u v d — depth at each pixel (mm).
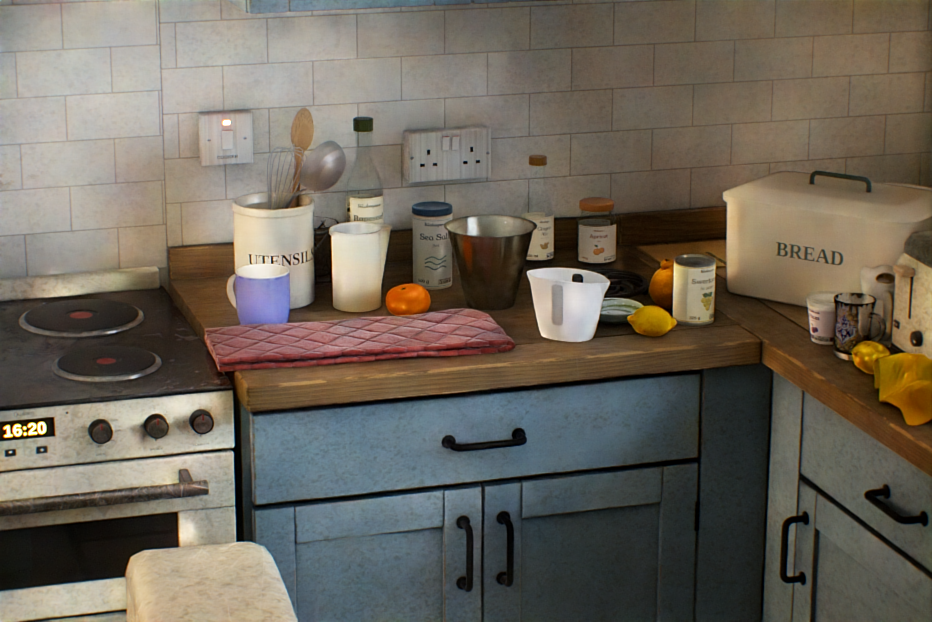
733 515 3617
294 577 3419
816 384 3336
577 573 3572
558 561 3556
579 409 3484
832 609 3449
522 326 3574
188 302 3706
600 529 3563
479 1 3540
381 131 3885
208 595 1800
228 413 3325
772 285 3703
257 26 3771
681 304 3577
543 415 3469
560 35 3934
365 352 3387
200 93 3773
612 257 3931
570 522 3543
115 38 3706
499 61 3914
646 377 3506
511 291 3654
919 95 4175
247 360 3348
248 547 1900
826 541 3450
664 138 4046
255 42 3777
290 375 3329
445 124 3916
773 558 3622
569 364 3418
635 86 4002
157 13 3715
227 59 3771
